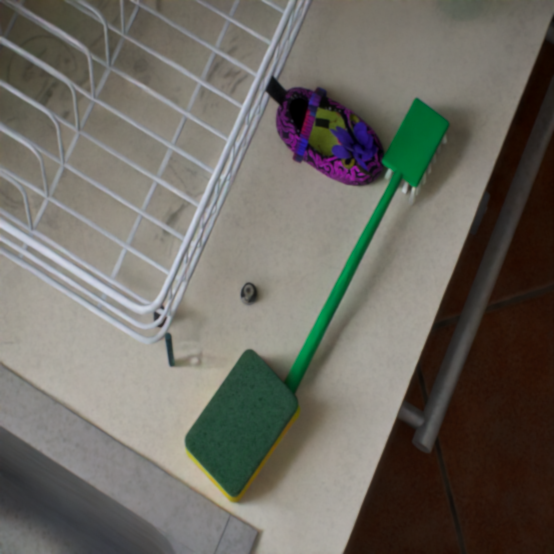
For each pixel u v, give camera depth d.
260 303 1.396
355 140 1.412
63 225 1.410
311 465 1.360
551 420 2.316
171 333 1.387
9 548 1.525
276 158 1.433
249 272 1.404
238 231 1.413
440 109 1.450
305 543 1.342
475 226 1.526
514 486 2.288
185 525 1.338
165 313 1.313
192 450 1.328
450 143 1.442
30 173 1.422
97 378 1.374
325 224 1.418
